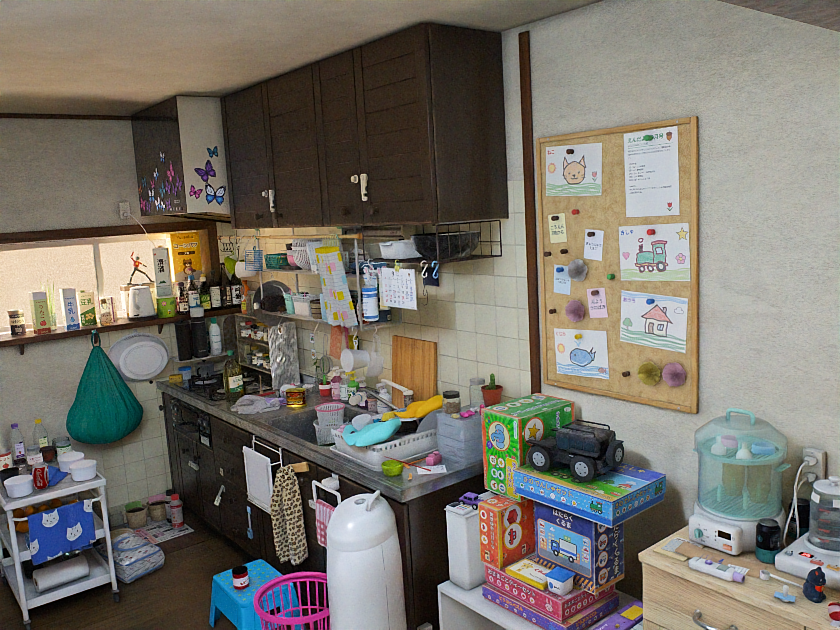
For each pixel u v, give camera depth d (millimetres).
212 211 3764
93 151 4104
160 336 4428
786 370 2005
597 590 2229
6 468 3338
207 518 4126
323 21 2372
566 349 2605
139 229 4285
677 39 2126
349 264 3371
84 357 4164
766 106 1951
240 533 3760
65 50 2537
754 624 1705
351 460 2837
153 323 4300
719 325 2145
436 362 3201
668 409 2321
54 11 2066
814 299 1921
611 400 2495
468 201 2623
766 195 1984
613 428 2504
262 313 3983
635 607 2283
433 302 3180
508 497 2472
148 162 4021
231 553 3914
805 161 1891
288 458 3205
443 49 2497
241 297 4458
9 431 3950
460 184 2593
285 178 3314
